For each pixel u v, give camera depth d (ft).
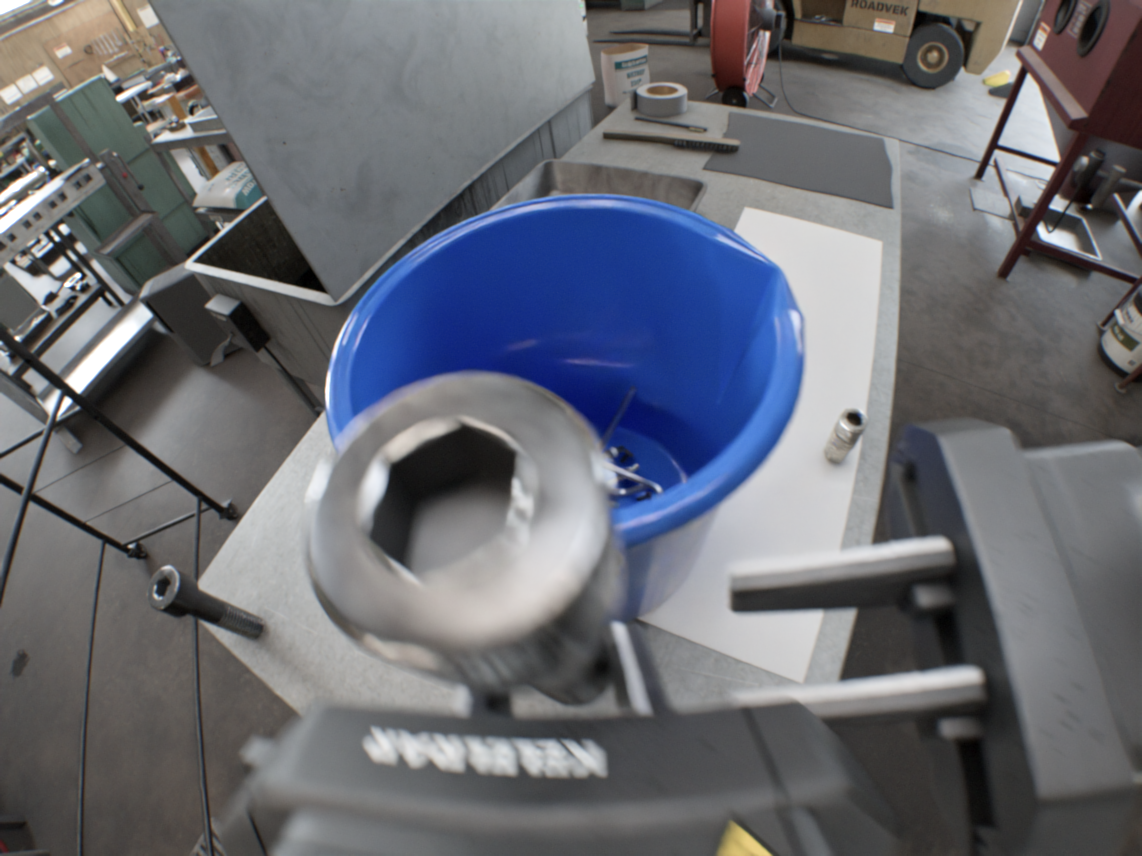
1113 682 0.230
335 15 1.708
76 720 4.016
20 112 5.065
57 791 3.559
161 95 10.397
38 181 9.875
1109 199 5.973
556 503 0.182
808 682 1.227
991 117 9.321
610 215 1.110
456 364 1.314
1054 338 5.244
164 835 3.343
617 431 1.753
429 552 0.227
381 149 2.194
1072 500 0.308
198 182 12.779
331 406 0.835
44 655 4.499
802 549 1.446
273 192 1.794
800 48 12.764
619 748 0.238
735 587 0.410
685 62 12.283
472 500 0.240
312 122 1.829
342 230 2.162
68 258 7.973
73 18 17.827
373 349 1.006
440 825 0.192
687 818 0.193
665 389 1.474
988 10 8.114
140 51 17.775
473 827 0.192
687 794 0.203
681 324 1.238
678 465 1.643
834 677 1.220
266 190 1.764
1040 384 4.884
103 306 9.285
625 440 1.729
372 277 2.448
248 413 6.303
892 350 1.833
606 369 1.540
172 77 8.147
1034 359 5.103
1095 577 0.271
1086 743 0.213
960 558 0.340
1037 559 0.289
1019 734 0.238
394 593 0.170
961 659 0.357
